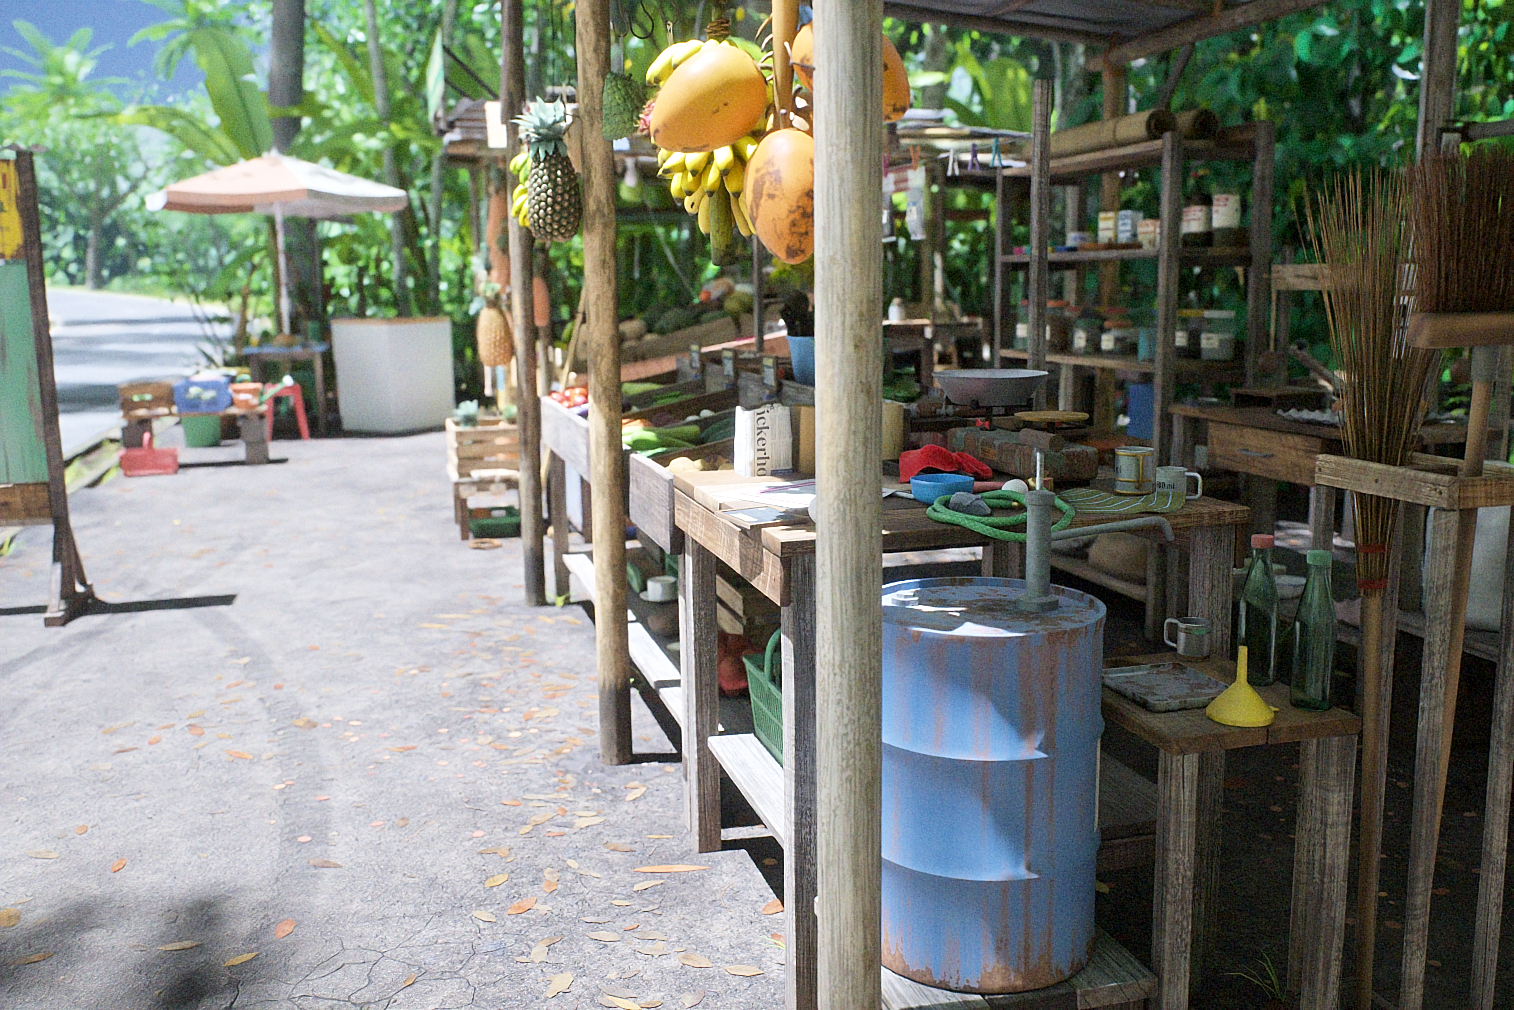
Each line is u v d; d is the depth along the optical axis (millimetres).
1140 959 2384
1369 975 2064
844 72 1470
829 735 1606
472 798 3174
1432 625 1795
